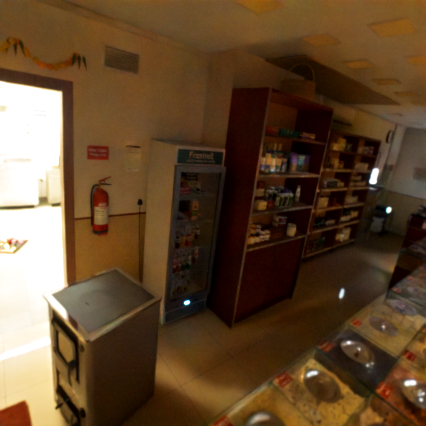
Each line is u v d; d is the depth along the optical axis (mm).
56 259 3876
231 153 2801
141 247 3100
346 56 2385
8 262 3627
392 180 7611
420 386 1398
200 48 2817
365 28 1777
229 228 2911
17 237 4330
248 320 3201
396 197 7562
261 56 2788
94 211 2521
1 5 1837
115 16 2220
